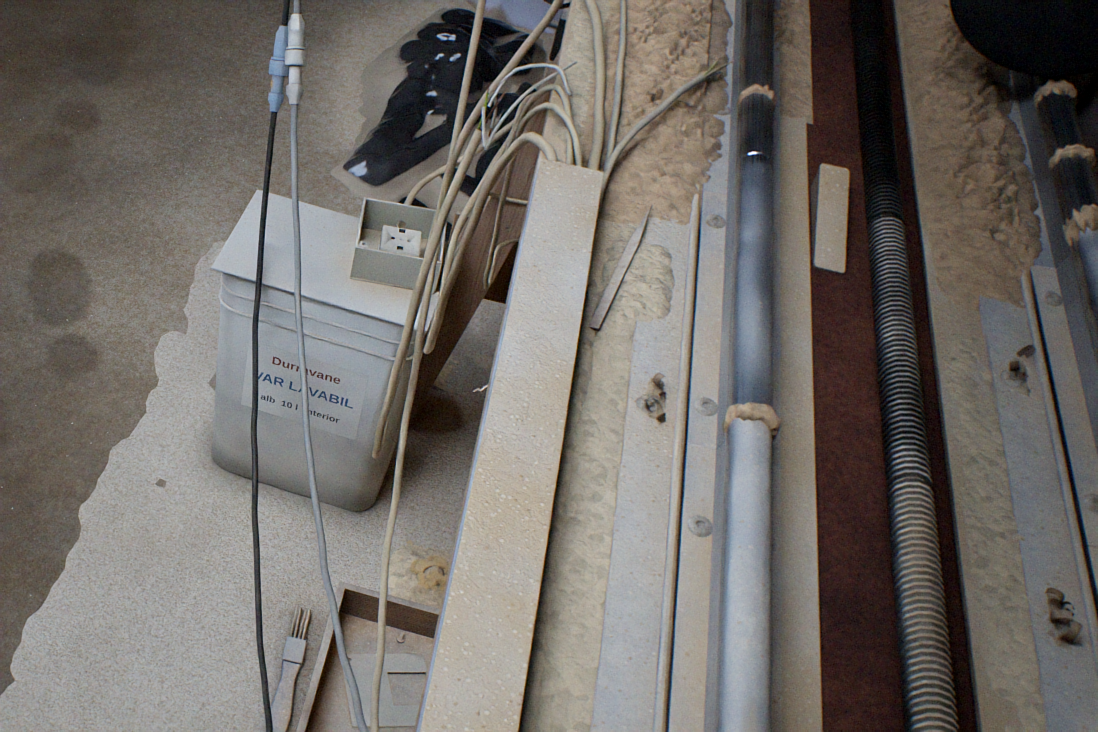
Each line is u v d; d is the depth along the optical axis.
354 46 2.773
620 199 1.068
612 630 0.782
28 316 2.153
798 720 0.752
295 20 1.586
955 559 0.843
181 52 2.712
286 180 2.446
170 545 1.858
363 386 1.765
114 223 2.327
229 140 2.518
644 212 1.059
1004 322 0.998
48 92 2.583
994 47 1.150
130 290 2.212
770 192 1.017
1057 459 0.901
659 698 0.749
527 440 0.848
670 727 0.735
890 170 1.053
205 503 1.913
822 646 0.791
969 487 0.883
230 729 1.669
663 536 0.833
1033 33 1.134
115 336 2.135
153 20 2.787
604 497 0.854
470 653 0.735
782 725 0.749
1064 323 0.994
